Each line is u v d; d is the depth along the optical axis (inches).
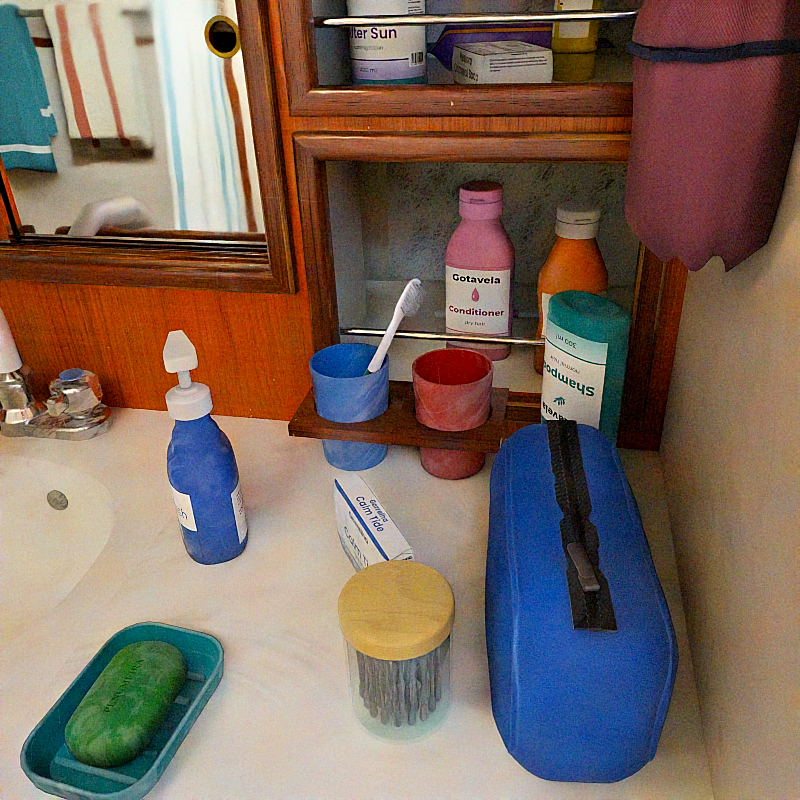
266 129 23.72
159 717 17.29
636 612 14.46
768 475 13.76
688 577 20.35
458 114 22.36
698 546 19.34
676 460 23.46
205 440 21.58
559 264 27.10
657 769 16.73
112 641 19.37
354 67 25.37
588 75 26.70
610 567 15.49
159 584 22.22
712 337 19.46
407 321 34.35
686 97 12.89
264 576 22.35
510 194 36.35
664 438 26.16
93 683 18.77
